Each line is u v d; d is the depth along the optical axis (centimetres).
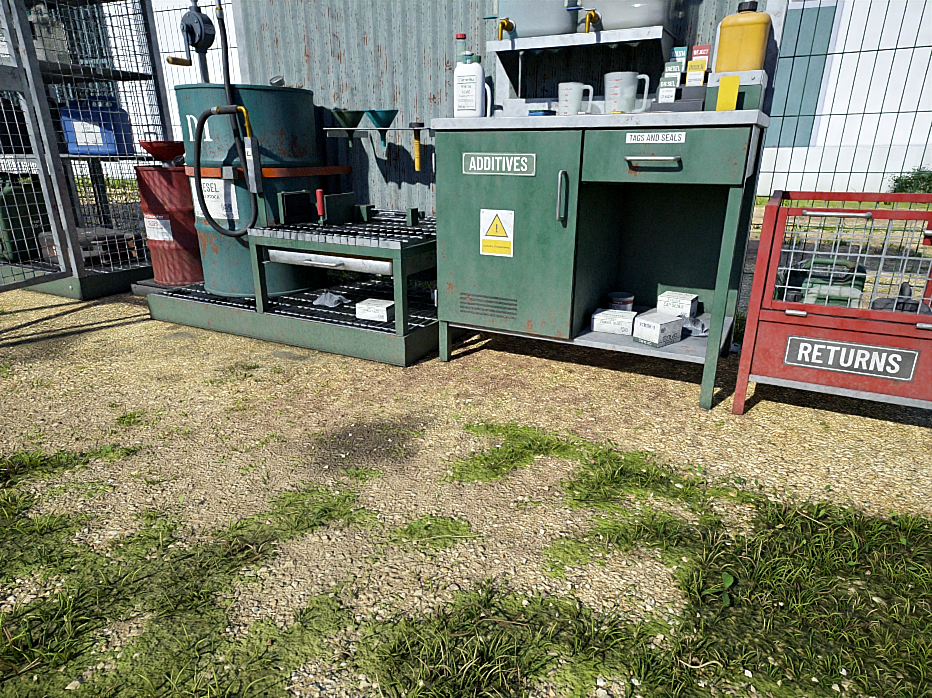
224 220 264.1
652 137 172.3
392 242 210.8
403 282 215.0
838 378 171.1
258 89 249.6
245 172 252.7
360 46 277.5
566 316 199.7
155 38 329.7
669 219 231.4
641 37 198.9
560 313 200.4
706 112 164.2
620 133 176.0
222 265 271.9
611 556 121.5
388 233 229.4
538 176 190.5
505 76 250.6
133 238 336.1
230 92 244.6
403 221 253.1
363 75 281.4
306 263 229.9
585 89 238.4
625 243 241.5
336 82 288.8
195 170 247.8
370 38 273.6
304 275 282.8
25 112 281.1
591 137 180.0
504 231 201.0
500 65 250.3
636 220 237.0
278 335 248.5
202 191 251.7
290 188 267.8
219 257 271.2
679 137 169.1
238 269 270.6
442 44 259.6
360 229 241.4
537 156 188.9
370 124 288.1
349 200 254.4
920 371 162.0
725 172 166.6
